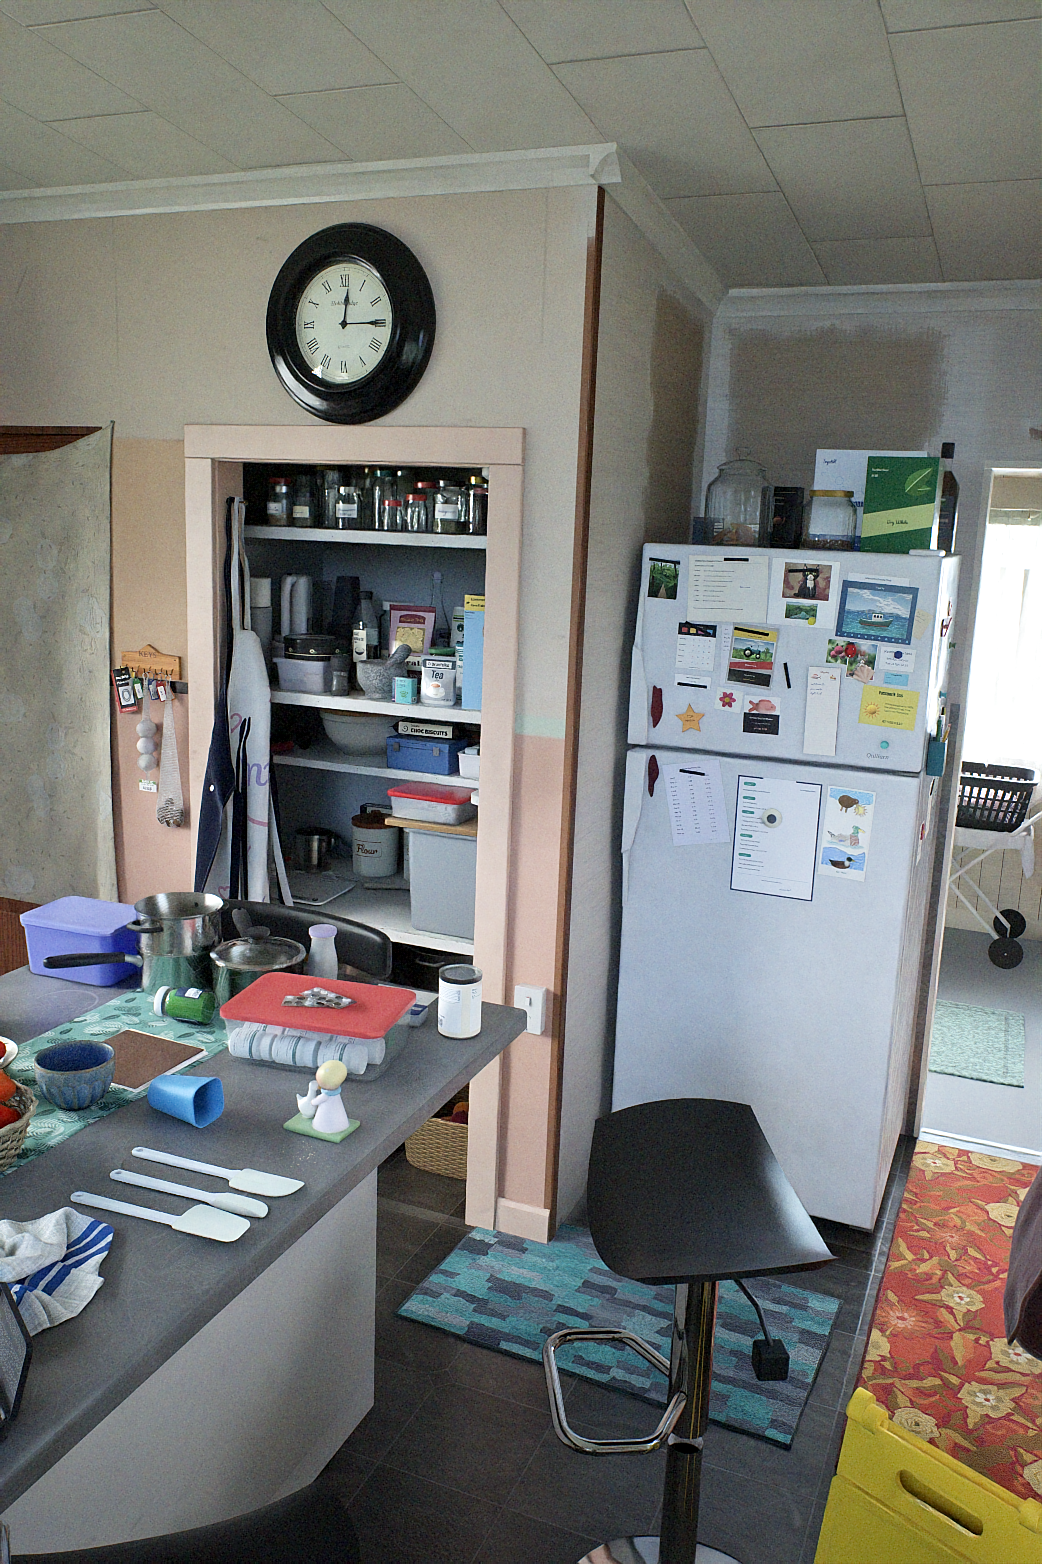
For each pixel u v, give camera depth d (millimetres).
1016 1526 1529
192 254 3100
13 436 3443
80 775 3532
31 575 3475
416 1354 2747
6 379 3387
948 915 5842
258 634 3438
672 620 3127
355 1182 1751
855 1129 3168
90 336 3259
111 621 3389
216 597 3242
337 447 3014
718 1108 2142
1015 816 5326
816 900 3106
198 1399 1981
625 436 3040
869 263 3231
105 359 3253
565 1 2060
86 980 2370
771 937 3167
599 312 2784
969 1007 4851
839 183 2724
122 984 2357
